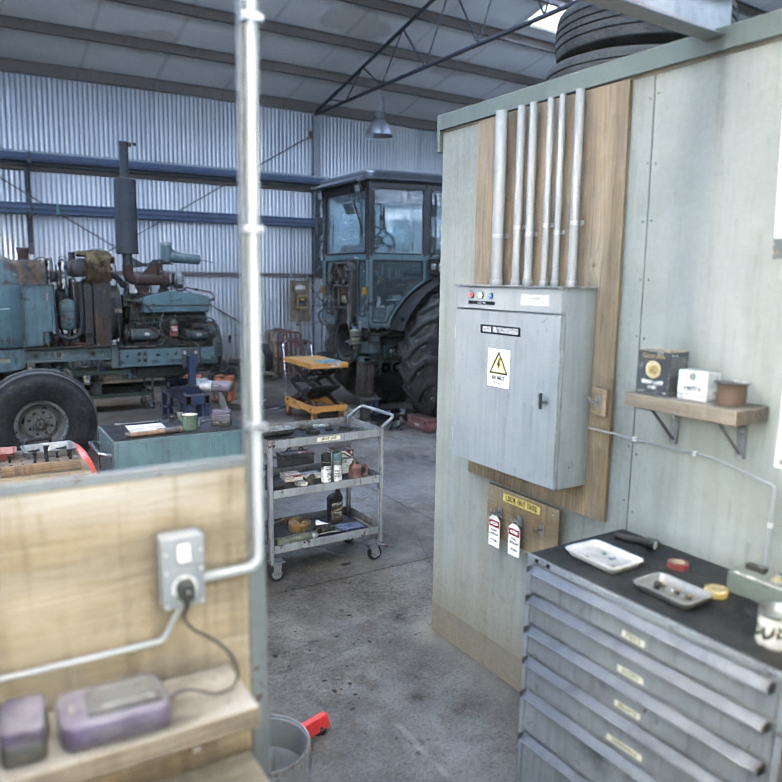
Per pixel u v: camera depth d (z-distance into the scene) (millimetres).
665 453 2380
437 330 8229
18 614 1280
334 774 2583
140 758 1245
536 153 2767
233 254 12925
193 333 7776
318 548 4791
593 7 2859
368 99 13340
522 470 2721
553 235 2723
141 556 1387
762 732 1606
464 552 3401
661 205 2321
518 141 2775
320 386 8835
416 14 10292
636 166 2393
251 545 1508
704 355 2228
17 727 1169
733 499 2176
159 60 11131
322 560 4586
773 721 1616
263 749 1595
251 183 1375
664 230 2319
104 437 3792
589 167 2544
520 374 2692
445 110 14195
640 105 2359
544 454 2611
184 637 1458
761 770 1628
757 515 2111
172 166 11678
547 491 2854
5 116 10705
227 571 1464
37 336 6900
